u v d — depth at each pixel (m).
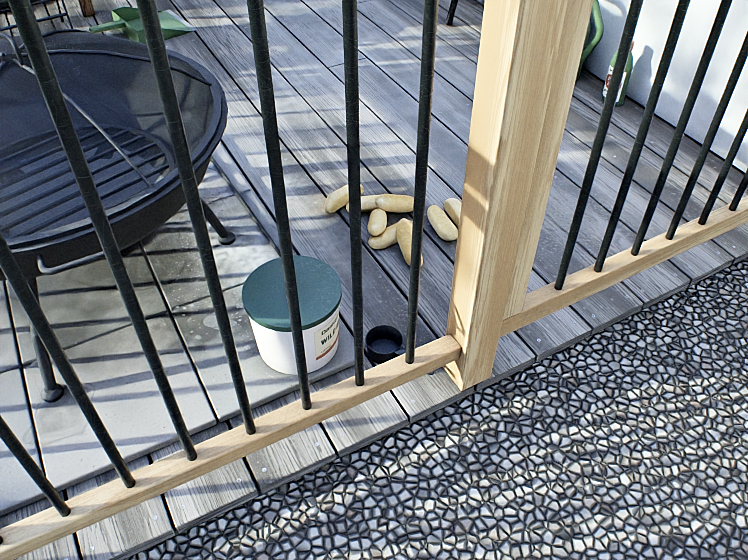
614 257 1.297
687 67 1.783
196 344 1.292
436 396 1.233
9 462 1.106
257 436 1.035
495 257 1.005
